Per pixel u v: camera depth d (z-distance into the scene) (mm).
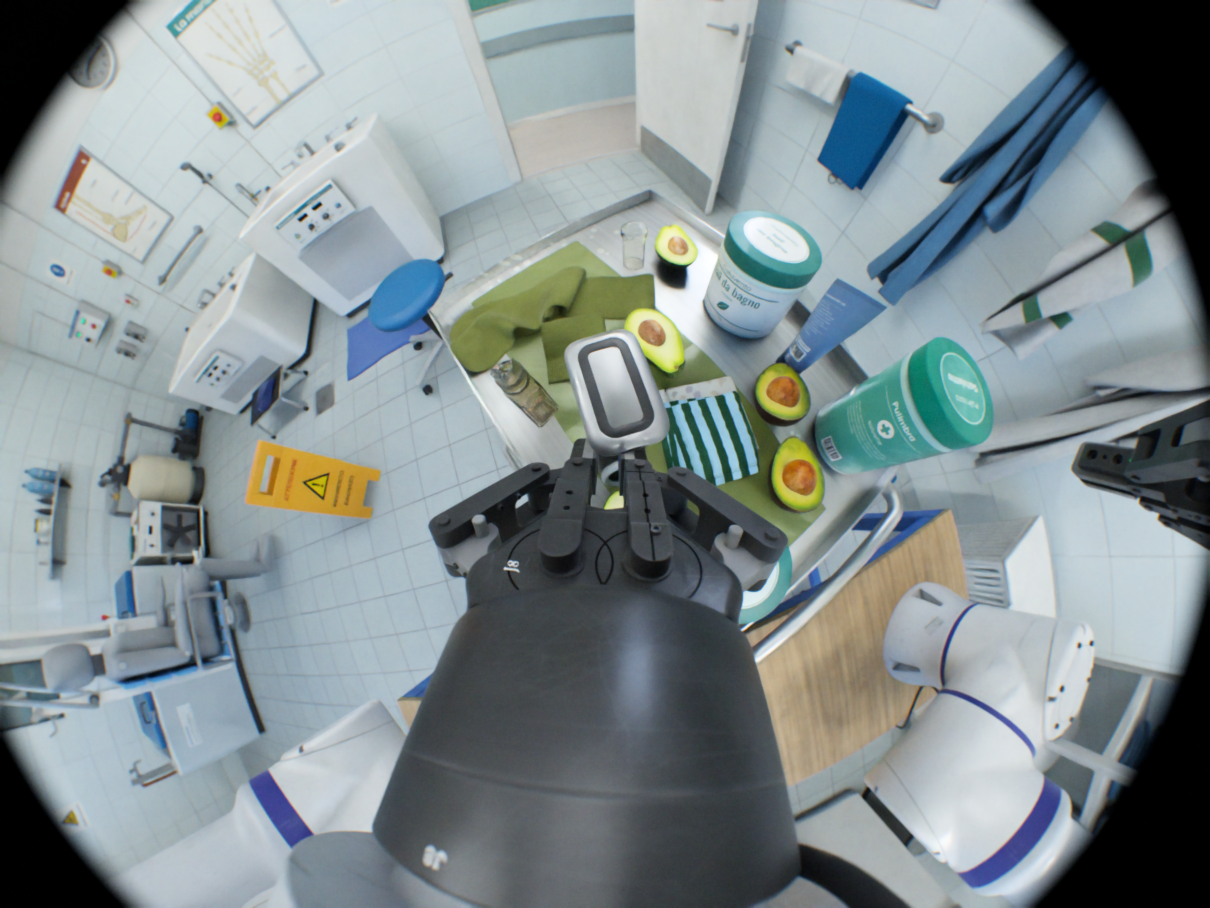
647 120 1320
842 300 198
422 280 912
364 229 1111
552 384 362
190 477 1494
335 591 1233
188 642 544
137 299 748
